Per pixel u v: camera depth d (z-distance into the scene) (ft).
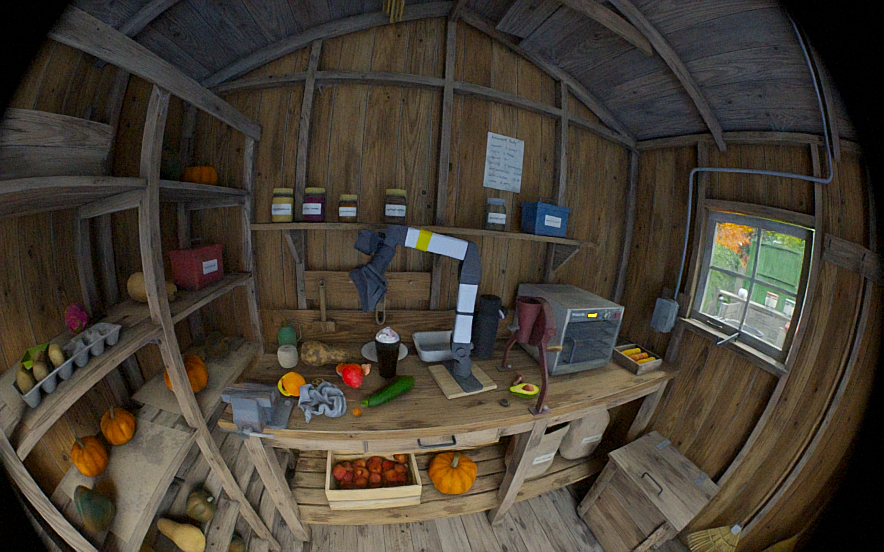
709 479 1.865
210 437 1.832
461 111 3.389
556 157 3.730
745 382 1.898
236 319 3.587
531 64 3.273
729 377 2.205
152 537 0.997
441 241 2.553
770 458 1.042
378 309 3.550
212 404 2.025
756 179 1.634
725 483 1.661
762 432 1.359
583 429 3.739
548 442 3.395
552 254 4.035
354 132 3.214
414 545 3.030
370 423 2.243
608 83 2.895
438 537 3.209
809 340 0.887
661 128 2.990
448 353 3.404
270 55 2.443
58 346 0.492
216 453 1.861
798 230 1.067
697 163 2.659
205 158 2.834
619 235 4.445
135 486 0.846
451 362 3.265
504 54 3.169
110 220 1.549
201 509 1.532
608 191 4.143
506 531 3.252
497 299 3.383
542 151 3.737
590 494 3.178
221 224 3.170
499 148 3.615
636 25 1.450
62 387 0.446
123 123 1.342
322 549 2.726
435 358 3.391
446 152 3.325
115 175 1.482
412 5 2.552
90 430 1.000
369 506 3.023
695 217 2.905
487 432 2.589
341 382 2.810
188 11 0.993
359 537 3.068
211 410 1.961
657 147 3.352
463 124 3.433
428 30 2.888
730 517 1.236
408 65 3.038
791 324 1.238
